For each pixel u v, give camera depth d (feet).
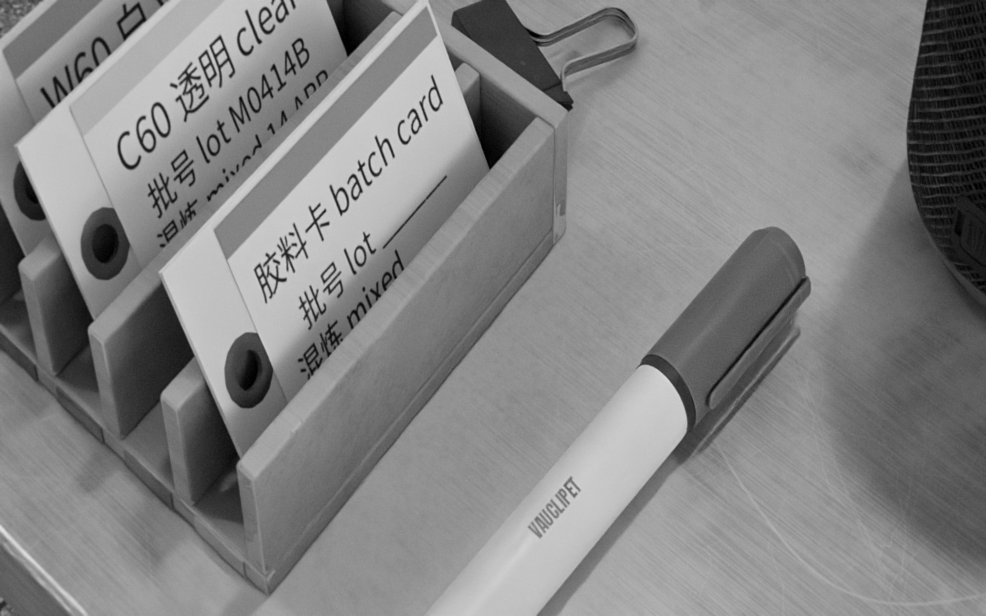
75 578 1.432
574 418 1.518
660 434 1.454
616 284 1.594
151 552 1.445
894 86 1.725
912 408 1.527
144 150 1.496
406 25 1.502
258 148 1.571
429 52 1.519
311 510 1.429
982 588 1.436
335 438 1.419
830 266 1.607
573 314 1.576
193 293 1.375
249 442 1.414
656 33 1.759
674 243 1.620
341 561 1.442
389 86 1.492
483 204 1.487
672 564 1.444
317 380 1.391
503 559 1.377
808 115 1.704
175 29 1.512
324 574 1.436
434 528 1.460
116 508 1.466
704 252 1.614
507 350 1.555
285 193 1.427
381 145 1.488
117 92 1.478
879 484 1.486
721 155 1.676
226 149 1.549
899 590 1.434
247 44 1.559
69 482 1.479
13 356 1.538
